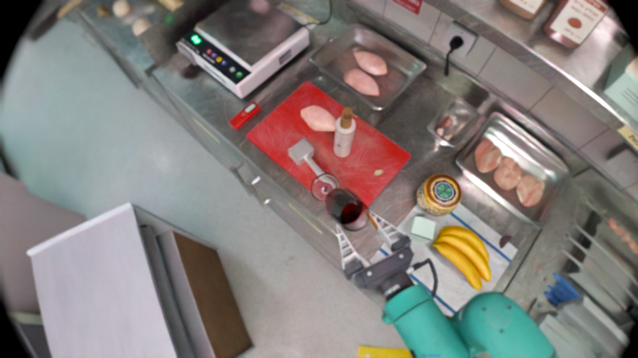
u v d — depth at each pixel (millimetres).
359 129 963
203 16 1072
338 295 1647
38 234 1337
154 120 2036
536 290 803
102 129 2013
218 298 1329
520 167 937
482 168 922
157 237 1137
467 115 958
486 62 882
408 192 905
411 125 987
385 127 984
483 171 920
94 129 2014
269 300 1634
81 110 2074
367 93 1019
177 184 1869
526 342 328
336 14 1142
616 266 821
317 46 1106
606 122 498
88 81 2172
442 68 986
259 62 969
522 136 921
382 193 903
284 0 1199
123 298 787
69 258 821
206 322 1072
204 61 980
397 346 1555
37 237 1331
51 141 1982
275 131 958
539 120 889
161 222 1059
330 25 1146
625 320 754
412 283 460
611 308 776
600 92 488
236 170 1061
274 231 1769
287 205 1093
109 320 764
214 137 1119
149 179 1880
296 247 1737
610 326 618
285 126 965
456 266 827
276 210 1488
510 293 801
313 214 878
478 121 997
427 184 816
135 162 1922
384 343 1561
